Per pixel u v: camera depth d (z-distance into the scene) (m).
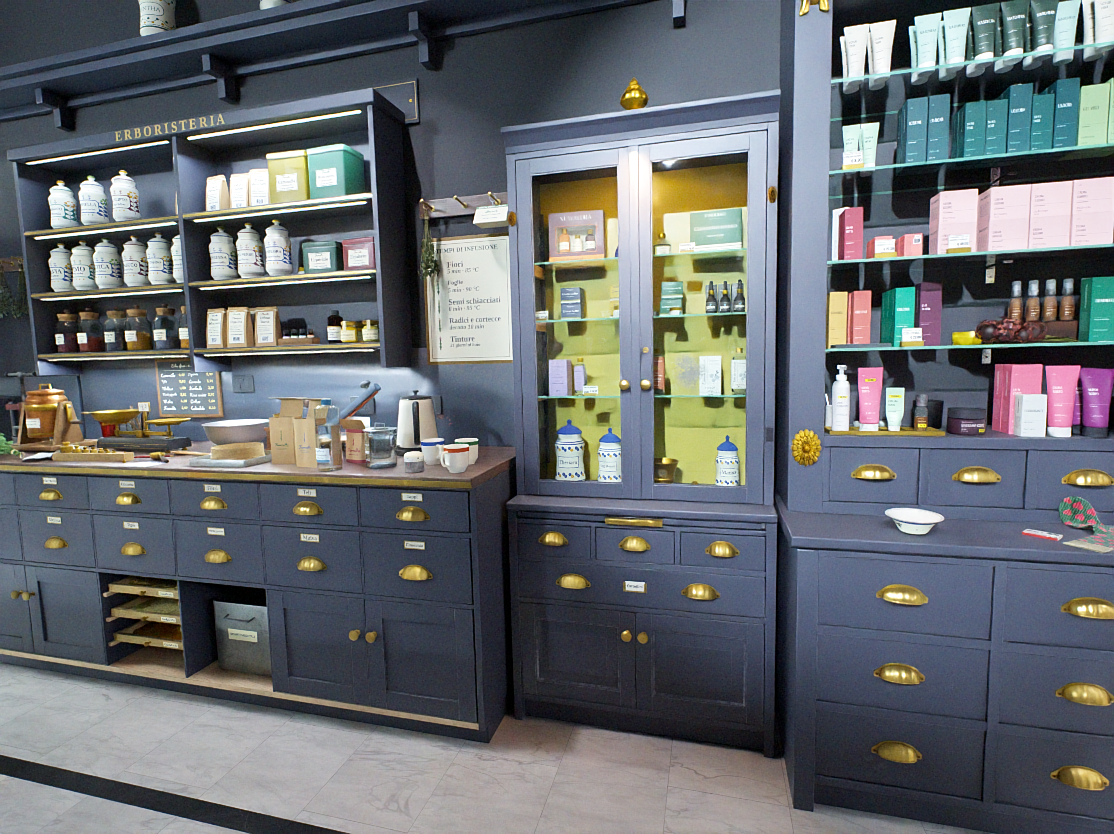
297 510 1.878
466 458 1.791
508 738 1.885
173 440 2.353
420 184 2.308
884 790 1.504
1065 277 1.728
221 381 2.641
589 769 1.734
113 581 2.236
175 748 1.876
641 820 1.539
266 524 1.948
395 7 2.086
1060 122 1.486
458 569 1.771
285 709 2.069
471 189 2.253
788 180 1.700
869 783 1.514
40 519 2.233
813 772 1.541
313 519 1.895
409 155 2.308
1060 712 1.384
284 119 2.209
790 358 1.664
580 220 2.051
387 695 1.886
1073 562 1.324
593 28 2.072
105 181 2.709
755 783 1.662
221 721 2.013
